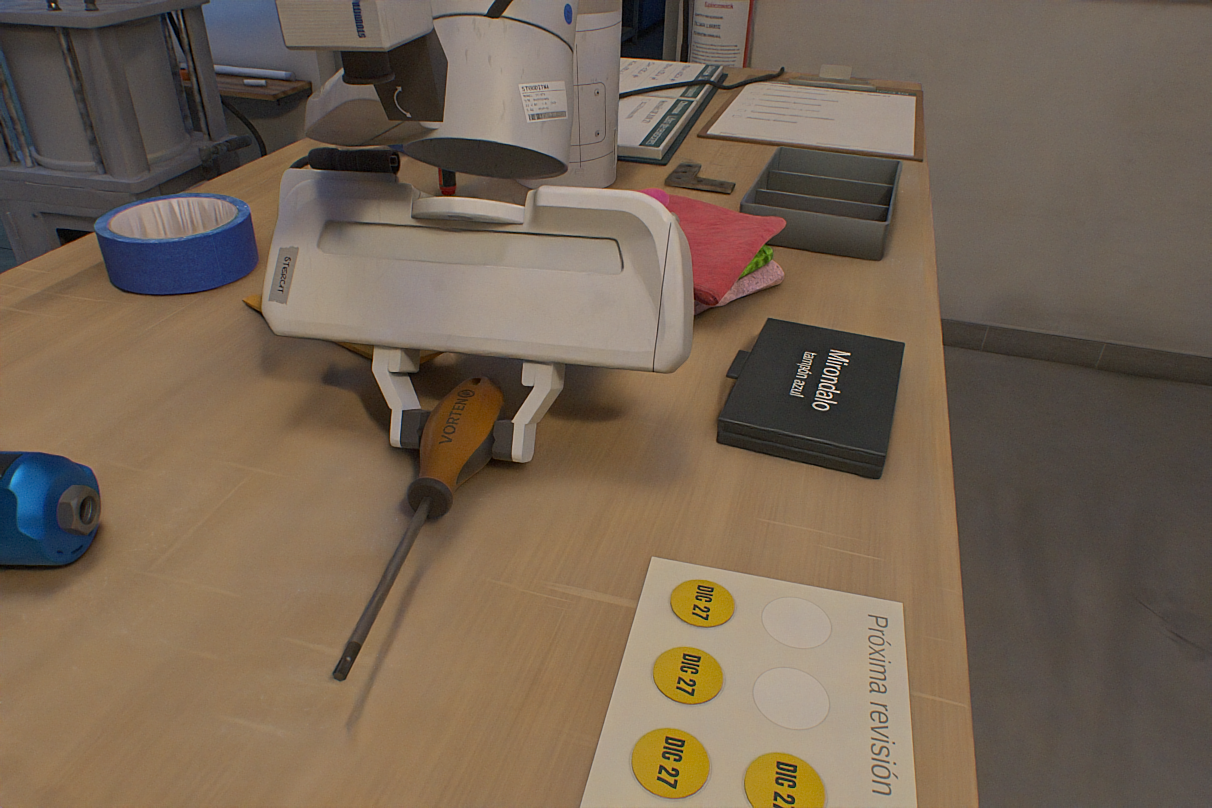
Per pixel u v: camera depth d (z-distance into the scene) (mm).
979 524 1776
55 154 2022
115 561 343
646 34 6802
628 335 359
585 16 661
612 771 268
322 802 258
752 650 311
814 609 329
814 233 631
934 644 317
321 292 390
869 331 532
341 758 271
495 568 345
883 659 309
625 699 292
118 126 1922
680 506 382
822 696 295
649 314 356
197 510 371
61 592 328
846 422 415
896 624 324
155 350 489
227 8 2562
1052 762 1302
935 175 2222
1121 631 1533
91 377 462
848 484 399
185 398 447
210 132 2245
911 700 295
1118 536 1755
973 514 1803
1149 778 1283
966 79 2088
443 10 357
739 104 1011
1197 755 1319
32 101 1963
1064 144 2098
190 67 2161
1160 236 2141
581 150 716
